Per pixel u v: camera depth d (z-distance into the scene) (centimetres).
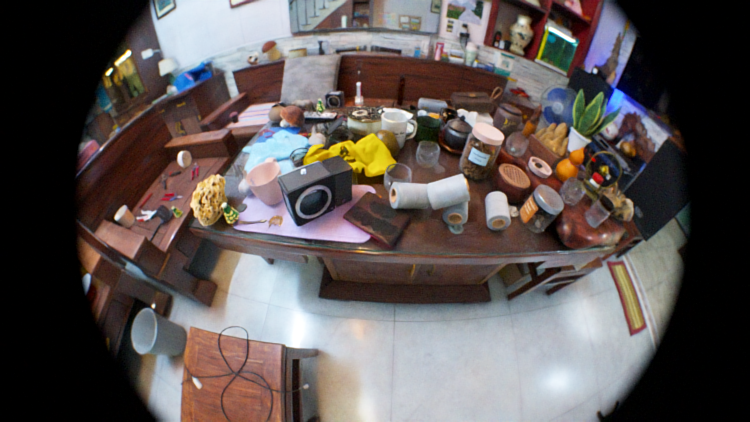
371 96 137.4
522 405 48.7
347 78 126.6
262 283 84.3
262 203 45.1
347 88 132.6
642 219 62.7
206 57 112.9
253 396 28.7
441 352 69.2
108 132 123.5
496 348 68.4
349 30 114.6
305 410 50.5
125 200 53.8
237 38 107.6
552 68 111.9
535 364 60.4
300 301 81.1
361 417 51.0
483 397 54.5
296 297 82.1
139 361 38.6
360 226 40.8
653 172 53.5
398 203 41.1
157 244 50.2
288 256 48.2
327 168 39.1
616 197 36.3
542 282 62.5
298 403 38.9
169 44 90.0
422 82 126.6
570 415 38.0
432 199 38.8
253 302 77.5
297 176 35.8
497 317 78.1
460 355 67.9
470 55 110.4
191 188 71.4
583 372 50.8
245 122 114.0
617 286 78.2
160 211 56.5
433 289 81.5
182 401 21.2
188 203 65.3
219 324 67.1
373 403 55.2
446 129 61.3
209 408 23.0
